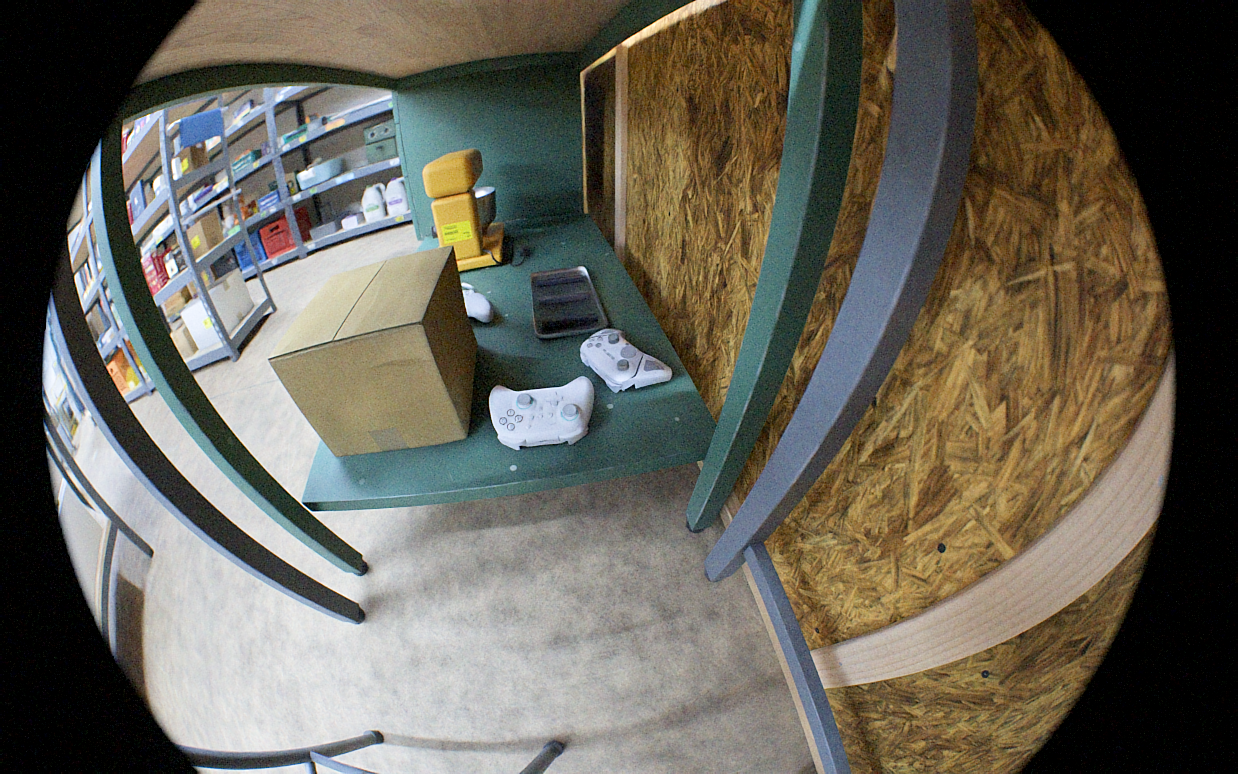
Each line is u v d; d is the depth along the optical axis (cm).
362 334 32.8
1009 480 13.1
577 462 45.4
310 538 37.5
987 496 15.1
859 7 9.2
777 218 24.7
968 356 17.0
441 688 37.2
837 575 33.6
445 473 43.5
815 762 24.5
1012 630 8.0
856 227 26.0
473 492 42.6
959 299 17.0
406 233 195.2
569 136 104.6
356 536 55.4
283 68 22.5
